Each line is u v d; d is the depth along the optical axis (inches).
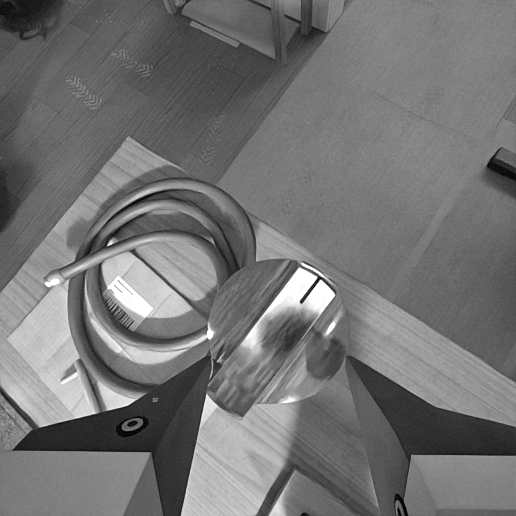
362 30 53.47
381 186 46.67
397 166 47.09
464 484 2.37
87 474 2.53
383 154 47.80
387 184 46.63
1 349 16.55
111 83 57.53
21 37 63.05
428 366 13.88
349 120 49.84
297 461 13.65
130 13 60.96
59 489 2.42
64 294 16.70
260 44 54.68
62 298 16.66
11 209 53.81
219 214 16.82
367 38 52.97
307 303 3.98
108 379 14.72
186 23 58.65
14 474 2.55
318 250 45.60
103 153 54.18
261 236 16.24
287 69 53.55
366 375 4.28
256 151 50.55
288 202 47.89
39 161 55.44
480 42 50.18
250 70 54.44
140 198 17.23
